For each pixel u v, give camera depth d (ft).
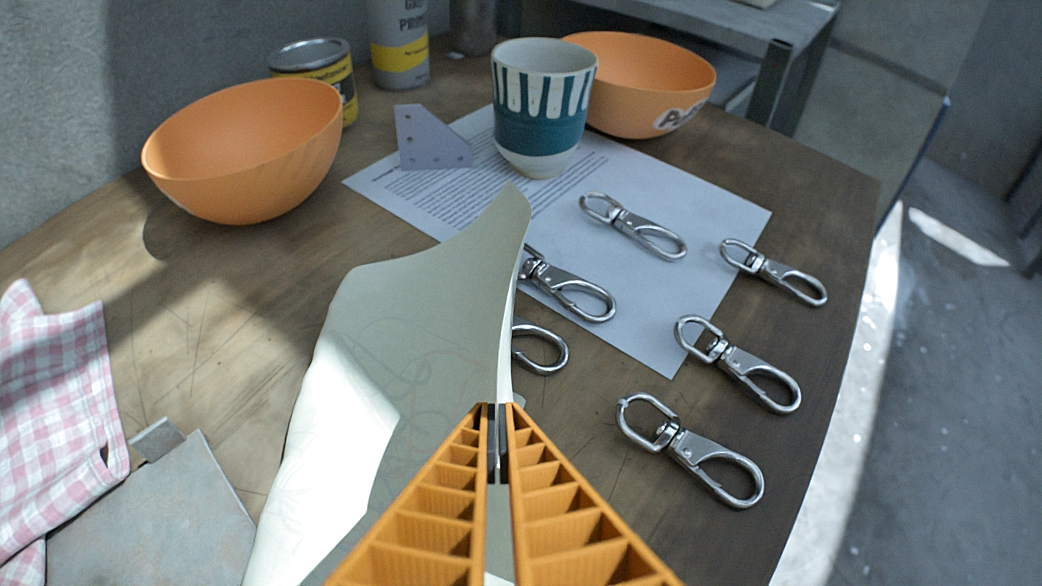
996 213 7.010
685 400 0.853
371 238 1.116
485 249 0.972
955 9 2.513
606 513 0.246
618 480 0.743
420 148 1.265
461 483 0.302
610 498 0.721
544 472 0.308
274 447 0.740
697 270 1.092
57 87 1.000
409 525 0.241
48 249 1.036
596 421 0.818
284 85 1.212
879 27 2.978
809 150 1.580
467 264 0.981
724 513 0.702
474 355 0.836
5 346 0.736
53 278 0.962
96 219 1.132
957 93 7.174
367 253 1.080
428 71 1.719
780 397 0.860
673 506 0.712
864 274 1.125
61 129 1.065
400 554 0.207
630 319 0.979
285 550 0.520
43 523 0.497
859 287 1.089
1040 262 5.433
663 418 0.826
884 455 3.723
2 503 0.521
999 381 4.293
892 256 5.772
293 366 0.857
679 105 1.263
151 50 1.197
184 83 1.347
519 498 0.263
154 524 0.582
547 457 0.340
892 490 3.475
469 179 1.294
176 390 0.793
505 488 0.635
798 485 0.733
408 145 1.252
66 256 1.021
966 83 6.950
